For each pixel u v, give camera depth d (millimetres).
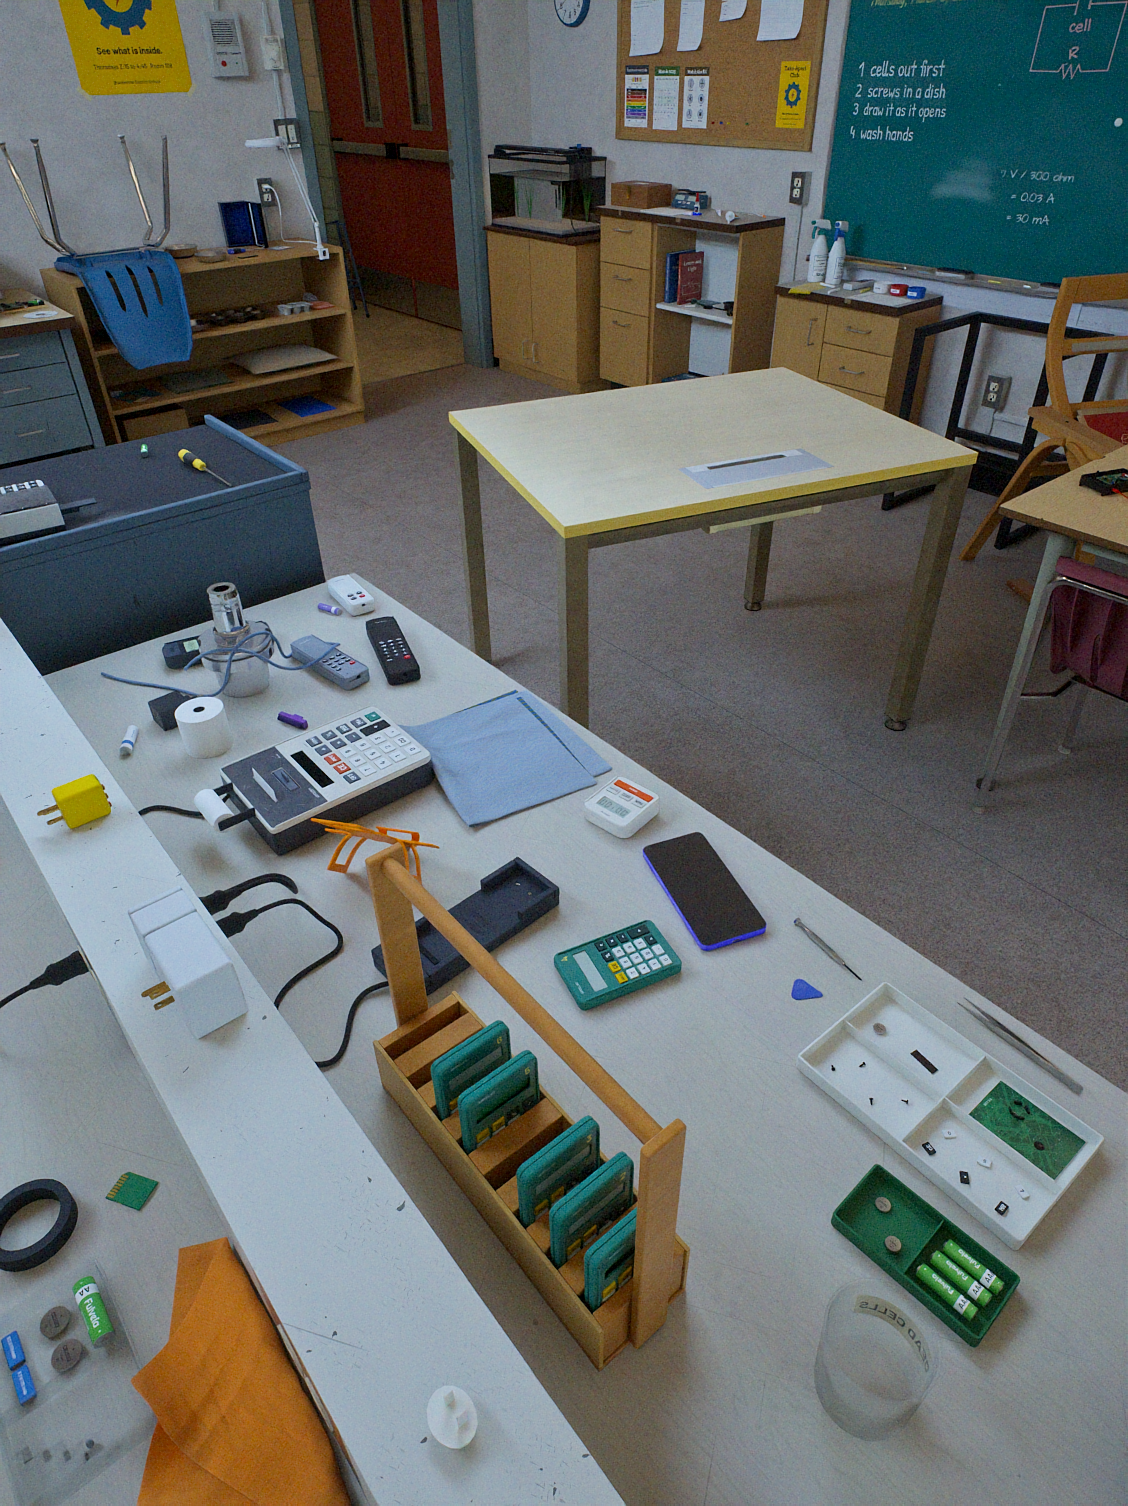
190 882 1039
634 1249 634
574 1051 565
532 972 928
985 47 3265
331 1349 552
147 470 1637
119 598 1483
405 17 5555
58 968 854
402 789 1141
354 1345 553
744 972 923
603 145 4757
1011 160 3338
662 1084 825
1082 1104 802
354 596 1537
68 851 905
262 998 759
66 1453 614
